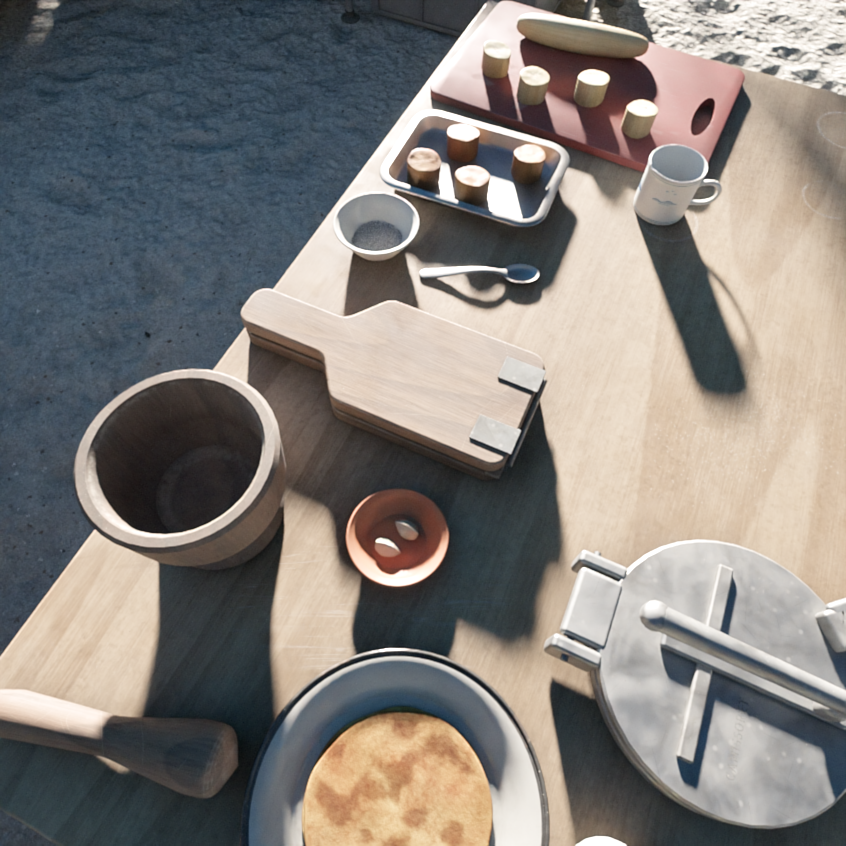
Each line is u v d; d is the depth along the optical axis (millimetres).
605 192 743
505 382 563
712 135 779
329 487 553
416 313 599
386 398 552
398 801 431
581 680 480
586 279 676
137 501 477
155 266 1608
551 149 749
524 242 701
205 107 1923
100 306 1542
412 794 433
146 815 432
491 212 692
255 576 513
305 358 600
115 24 2128
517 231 709
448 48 2099
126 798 436
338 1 2225
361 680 462
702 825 435
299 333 585
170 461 507
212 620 496
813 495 558
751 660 408
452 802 431
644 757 421
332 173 1791
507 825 426
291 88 1977
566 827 433
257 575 514
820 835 434
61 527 1267
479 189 700
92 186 1745
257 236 1666
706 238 710
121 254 1625
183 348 1486
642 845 429
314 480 556
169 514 492
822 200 744
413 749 446
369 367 568
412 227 673
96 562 516
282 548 525
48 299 1549
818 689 402
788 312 660
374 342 581
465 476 561
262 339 608
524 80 778
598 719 467
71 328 1508
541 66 842
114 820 430
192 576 512
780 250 703
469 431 538
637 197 715
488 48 809
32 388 1424
